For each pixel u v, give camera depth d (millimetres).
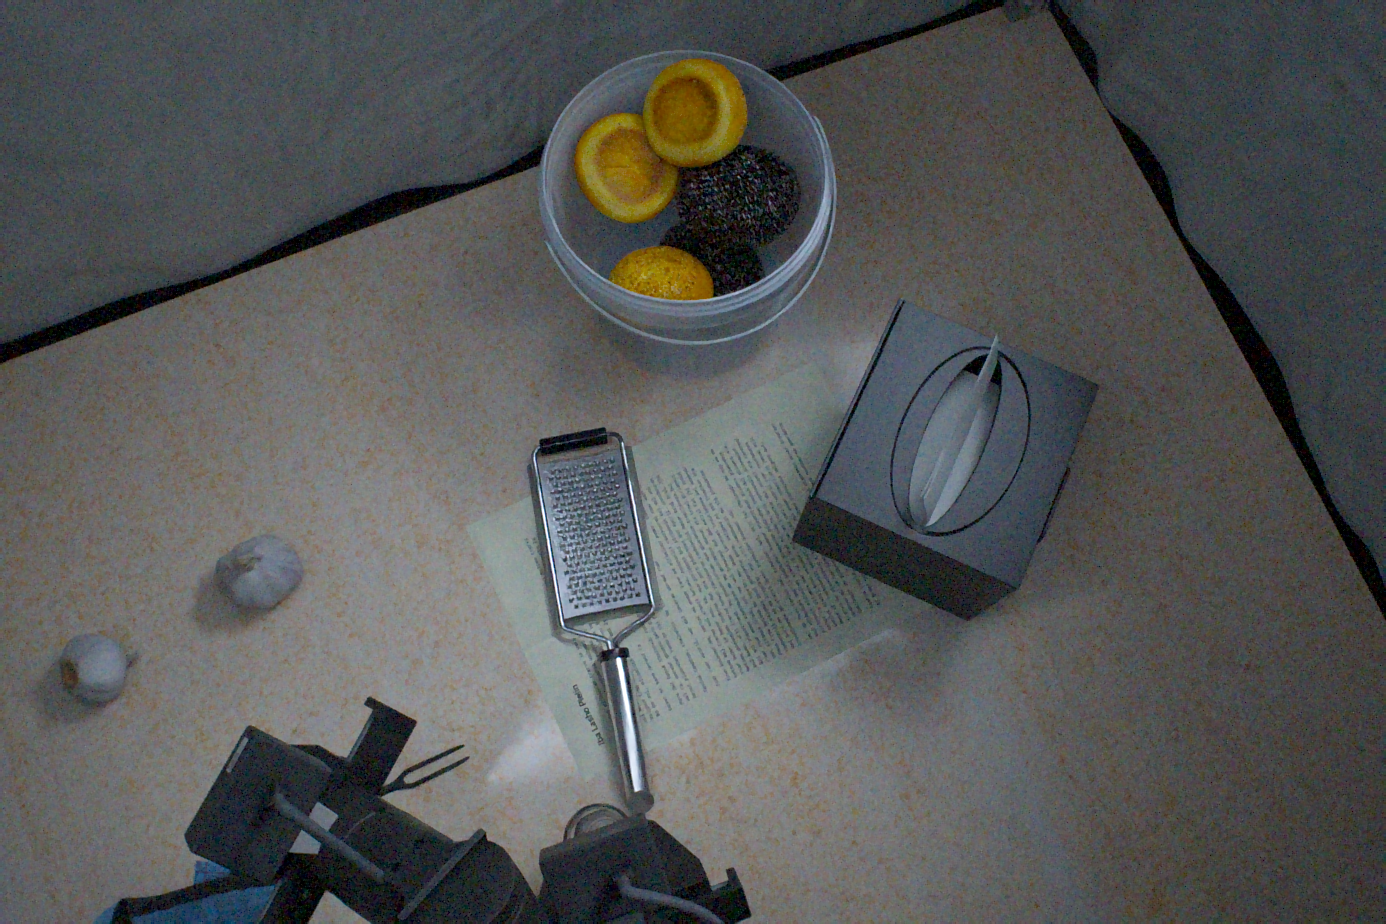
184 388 956
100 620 905
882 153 1012
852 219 995
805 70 1193
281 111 842
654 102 823
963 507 778
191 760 877
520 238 991
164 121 791
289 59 799
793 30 991
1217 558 917
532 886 853
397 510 928
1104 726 883
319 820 638
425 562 917
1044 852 859
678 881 758
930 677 893
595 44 917
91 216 859
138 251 919
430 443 943
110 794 870
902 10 1015
